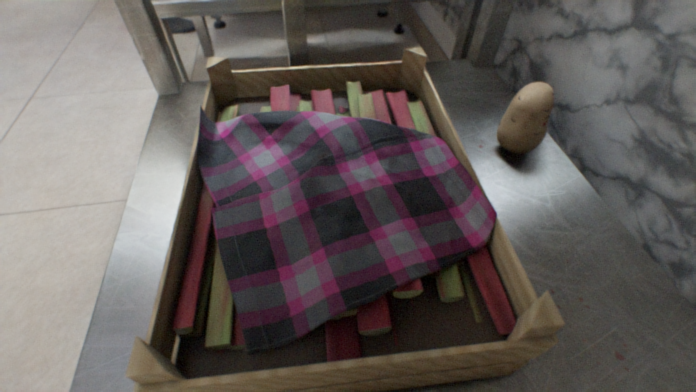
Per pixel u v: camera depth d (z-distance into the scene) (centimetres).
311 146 40.6
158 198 47.3
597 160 52.6
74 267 62.8
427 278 32.9
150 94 97.2
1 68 105.3
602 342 35.5
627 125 47.1
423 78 49.5
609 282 39.8
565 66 56.4
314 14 130.8
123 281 39.5
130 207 46.3
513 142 50.0
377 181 36.7
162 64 58.6
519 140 49.5
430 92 47.1
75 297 59.2
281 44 115.9
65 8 132.8
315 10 133.0
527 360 29.6
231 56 110.7
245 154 41.2
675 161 41.6
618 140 48.7
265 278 31.3
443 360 25.9
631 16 44.7
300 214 34.7
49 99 95.4
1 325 56.1
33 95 96.7
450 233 34.1
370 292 29.0
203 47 107.6
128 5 51.3
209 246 34.7
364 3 70.6
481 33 65.2
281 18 128.4
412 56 48.8
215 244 34.5
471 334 29.7
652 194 44.9
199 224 35.0
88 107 93.2
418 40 116.4
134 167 79.0
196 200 37.5
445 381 31.7
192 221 35.8
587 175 54.7
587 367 34.0
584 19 51.7
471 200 35.9
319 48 114.3
